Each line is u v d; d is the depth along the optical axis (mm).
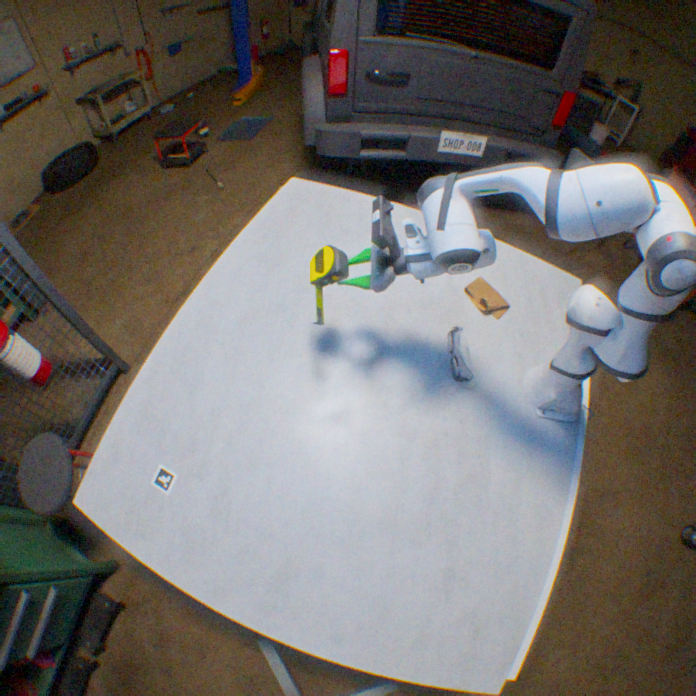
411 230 646
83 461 1409
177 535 686
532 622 592
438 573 674
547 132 1659
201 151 2643
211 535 697
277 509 741
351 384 898
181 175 2586
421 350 952
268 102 3437
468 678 525
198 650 1029
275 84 3856
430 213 554
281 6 4544
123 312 1863
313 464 797
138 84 3208
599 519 1354
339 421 851
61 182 2538
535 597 625
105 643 951
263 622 601
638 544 1252
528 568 667
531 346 975
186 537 687
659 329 2000
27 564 648
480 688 506
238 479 769
